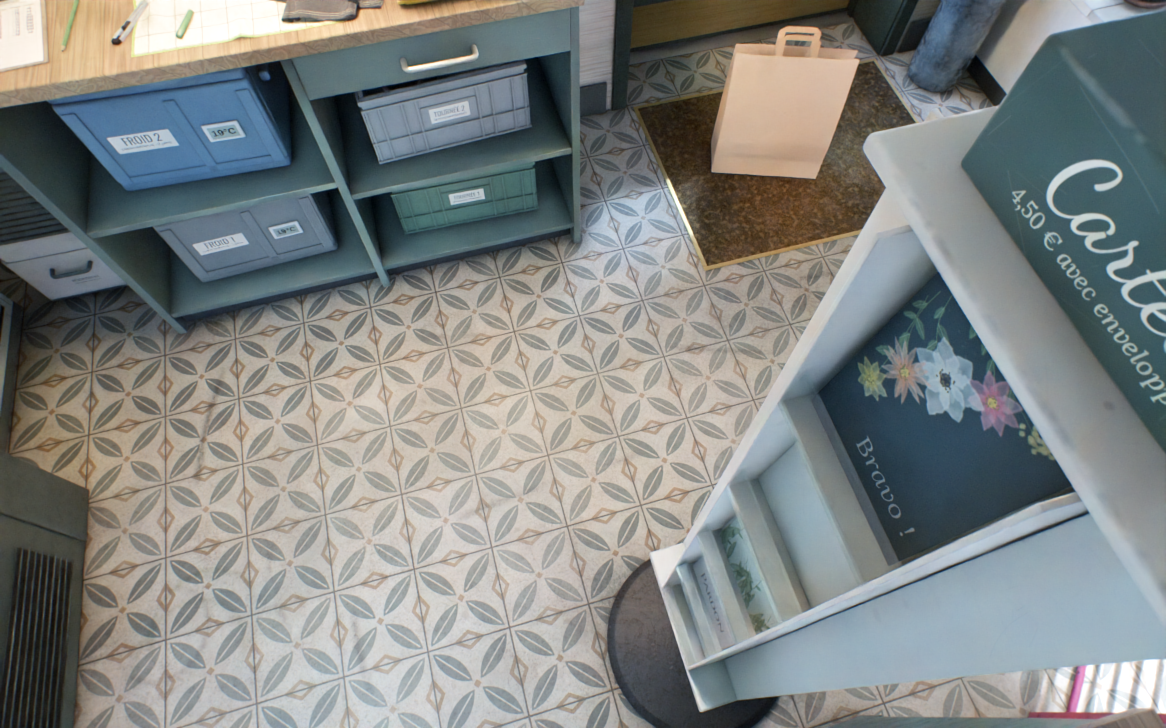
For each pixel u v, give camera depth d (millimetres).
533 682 1644
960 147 326
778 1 2619
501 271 2182
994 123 293
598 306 2125
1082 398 267
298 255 2056
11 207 1771
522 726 1601
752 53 2017
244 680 1641
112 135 1560
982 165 305
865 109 2517
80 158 1714
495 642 1684
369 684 1639
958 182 316
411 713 1611
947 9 2330
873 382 413
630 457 1904
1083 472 255
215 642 1678
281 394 1981
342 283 2140
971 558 456
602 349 2057
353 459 1894
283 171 1747
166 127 1573
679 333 2084
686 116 2493
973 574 416
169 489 1851
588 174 2368
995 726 1002
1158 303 242
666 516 1830
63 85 1297
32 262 1939
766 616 741
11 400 1931
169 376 2005
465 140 1845
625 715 1613
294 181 1732
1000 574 392
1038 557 358
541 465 1891
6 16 1362
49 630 1537
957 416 356
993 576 398
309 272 2055
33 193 1515
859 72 2606
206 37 1349
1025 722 967
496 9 1406
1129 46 255
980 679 1656
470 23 1417
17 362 2022
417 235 2120
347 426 1938
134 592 1730
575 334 2080
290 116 1835
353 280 2143
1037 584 364
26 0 1385
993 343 282
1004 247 299
